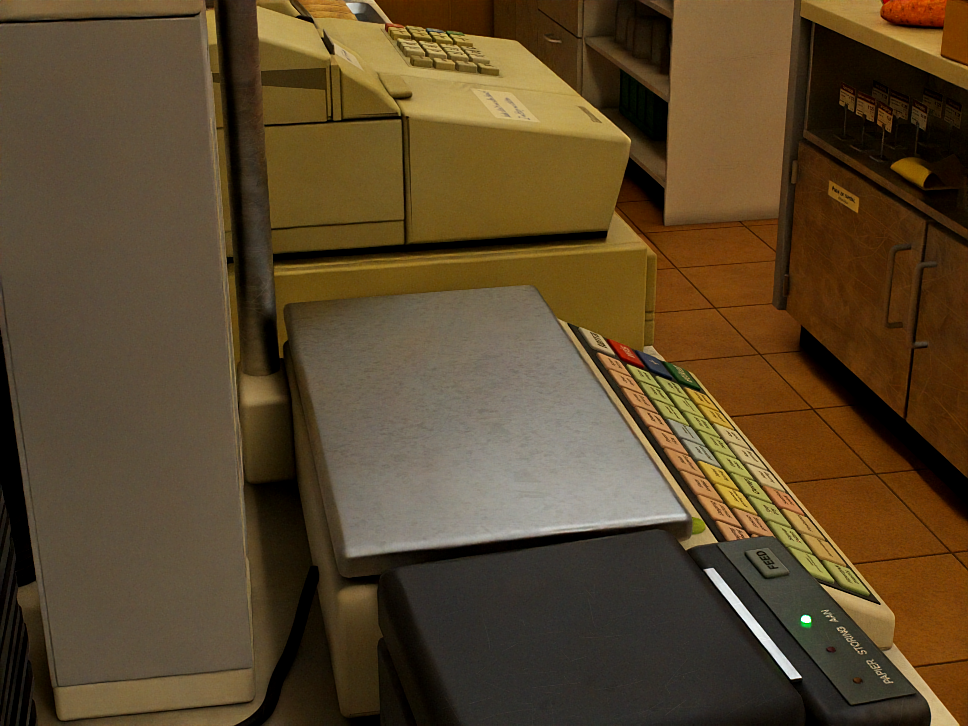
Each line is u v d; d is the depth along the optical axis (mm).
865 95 3133
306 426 880
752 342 3609
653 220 4506
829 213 3208
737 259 4171
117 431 704
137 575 735
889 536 2741
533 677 564
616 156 1105
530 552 649
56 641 742
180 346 693
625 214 4565
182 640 753
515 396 857
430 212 1093
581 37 5213
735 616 604
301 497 931
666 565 639
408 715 604
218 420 711
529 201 1105
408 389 867
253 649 822
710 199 4451
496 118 1089
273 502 978
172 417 706
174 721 762
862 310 3087
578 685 559
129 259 674
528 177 1098
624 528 722
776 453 3058
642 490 751
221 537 735
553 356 911
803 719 554
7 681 441
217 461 719
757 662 572
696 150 4382
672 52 4254
